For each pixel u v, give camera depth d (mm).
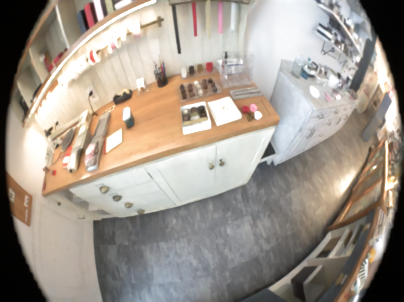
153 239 1147
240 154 776
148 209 1109
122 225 1201
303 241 978
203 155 653
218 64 787
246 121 598
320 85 859
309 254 878
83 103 668
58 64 254
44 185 434
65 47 296
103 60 549
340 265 321
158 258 1050
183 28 610
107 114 699
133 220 1238
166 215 1274
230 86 740
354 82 1087
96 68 557
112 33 458
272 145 1318
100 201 741
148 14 474
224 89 726
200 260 1045
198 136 568
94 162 516
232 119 592
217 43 737
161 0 435
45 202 440
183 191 964
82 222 974
